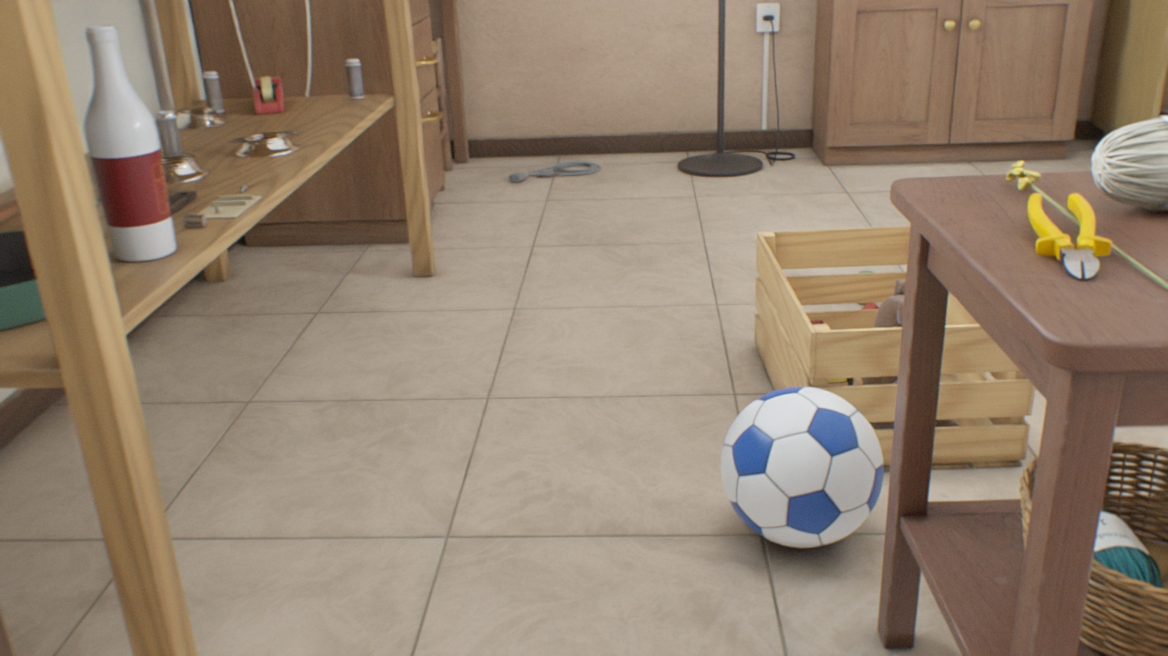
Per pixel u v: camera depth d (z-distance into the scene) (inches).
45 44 35.73
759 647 49.34
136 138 49.59
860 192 122.32
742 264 100.22
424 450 68.56
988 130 130.04
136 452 41.55
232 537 59.94
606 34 139.69
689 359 80.24
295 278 101.83
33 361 40.53
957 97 128.68
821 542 54.24
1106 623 36.20
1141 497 43.33
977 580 41.53
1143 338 26.74
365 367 81.36
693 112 143.09
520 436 69.81
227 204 60.55
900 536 46.42
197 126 83.69
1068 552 29.92
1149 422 28.74
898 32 126.39
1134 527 43.59
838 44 126.97
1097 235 33.69
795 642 49.56
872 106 129.91
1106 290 29.94
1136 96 126.76
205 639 51.56
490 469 65.90
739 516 55.87
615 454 67.01
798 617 51.25
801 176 130.08
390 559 57.23
